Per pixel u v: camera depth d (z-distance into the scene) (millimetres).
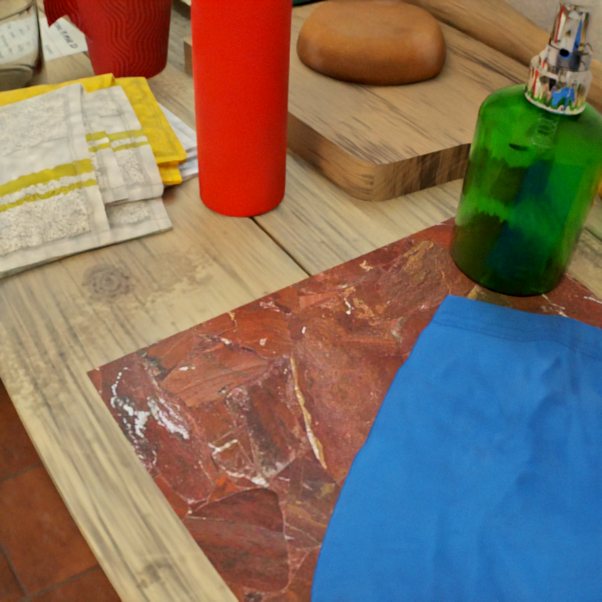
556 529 310
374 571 287
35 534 1167
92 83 508
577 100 343
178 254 435
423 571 290
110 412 350
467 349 388
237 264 431
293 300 411
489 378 374
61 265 424
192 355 379
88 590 1102
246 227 456
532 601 275
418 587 280
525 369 372
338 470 335
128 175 445
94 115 469
